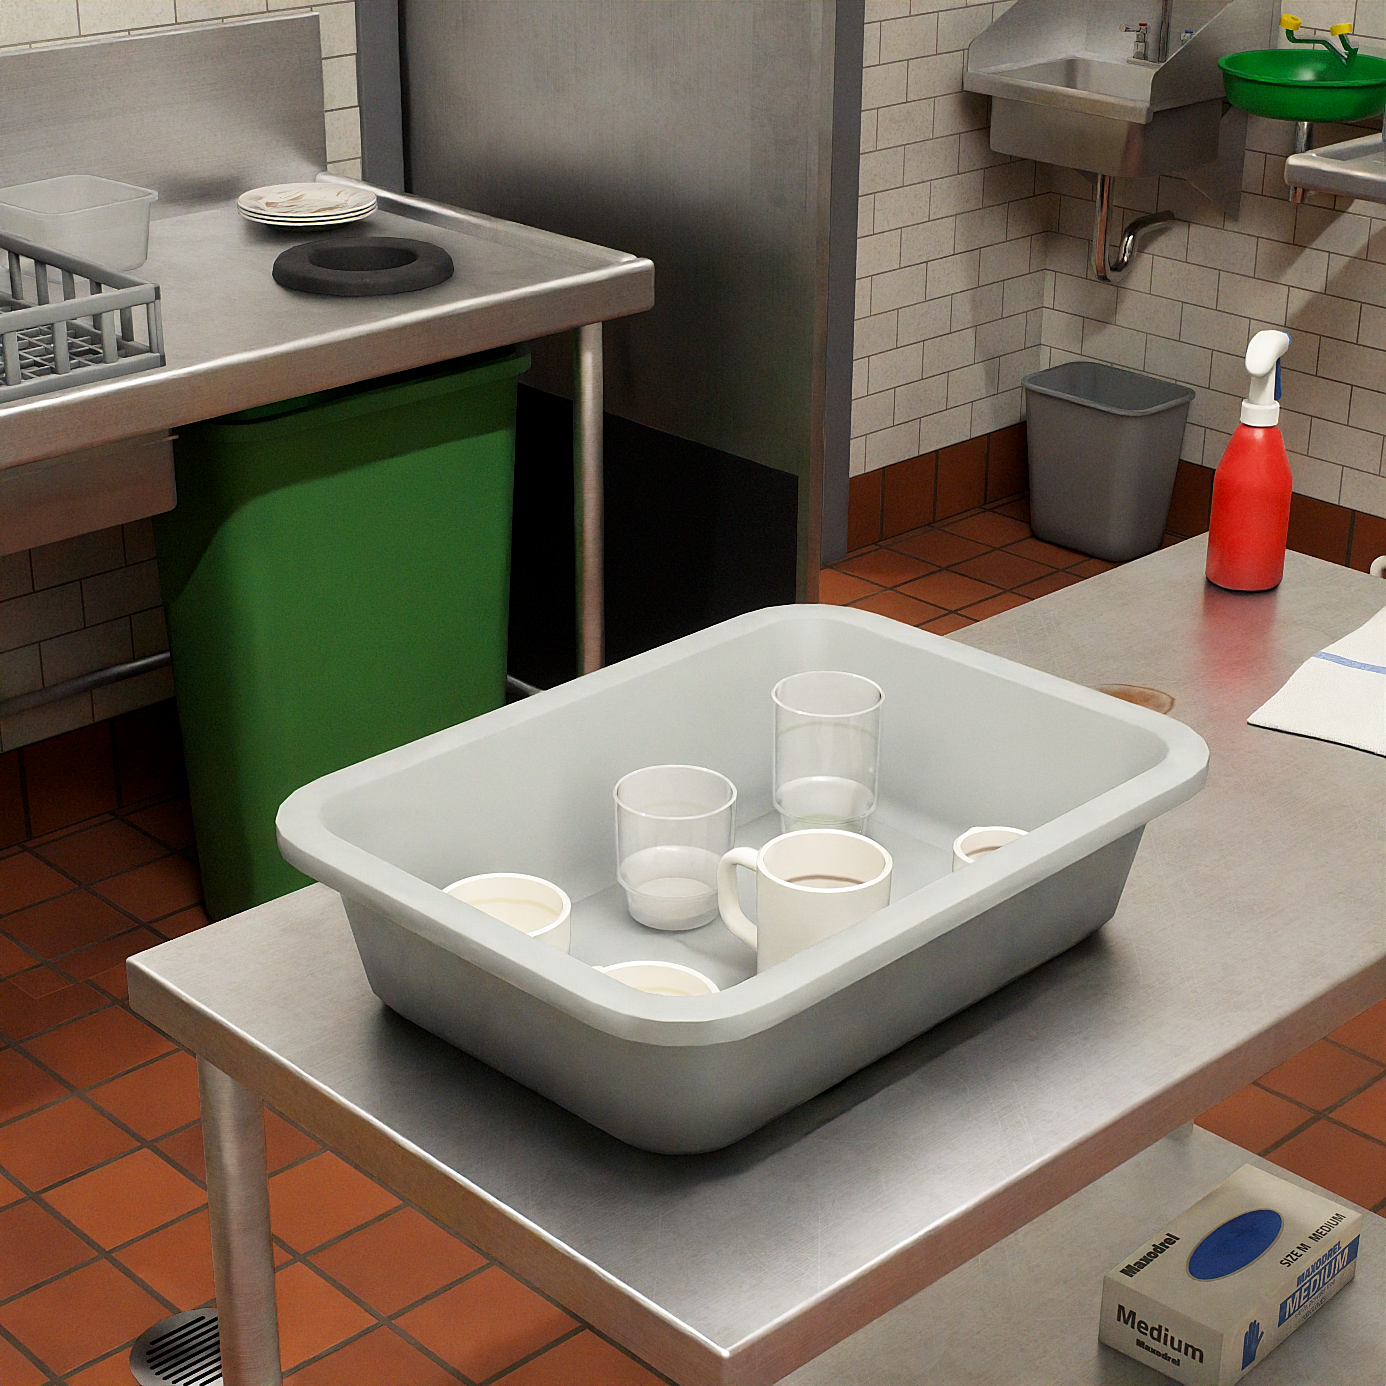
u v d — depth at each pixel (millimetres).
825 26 3186
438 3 3703
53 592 3663
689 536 3622
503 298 3130
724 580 3594
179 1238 2882
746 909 1748
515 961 1428
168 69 3515
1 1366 2678
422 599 3408
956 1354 2313
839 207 4542
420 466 3327
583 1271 1394
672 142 3432
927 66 4611
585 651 3495
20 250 3074
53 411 2739
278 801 3356
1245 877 1801
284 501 3191
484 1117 1519
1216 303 4753
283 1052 1583
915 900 1494
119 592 3741
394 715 3443
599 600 3470
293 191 3618
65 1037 3268
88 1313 2759
